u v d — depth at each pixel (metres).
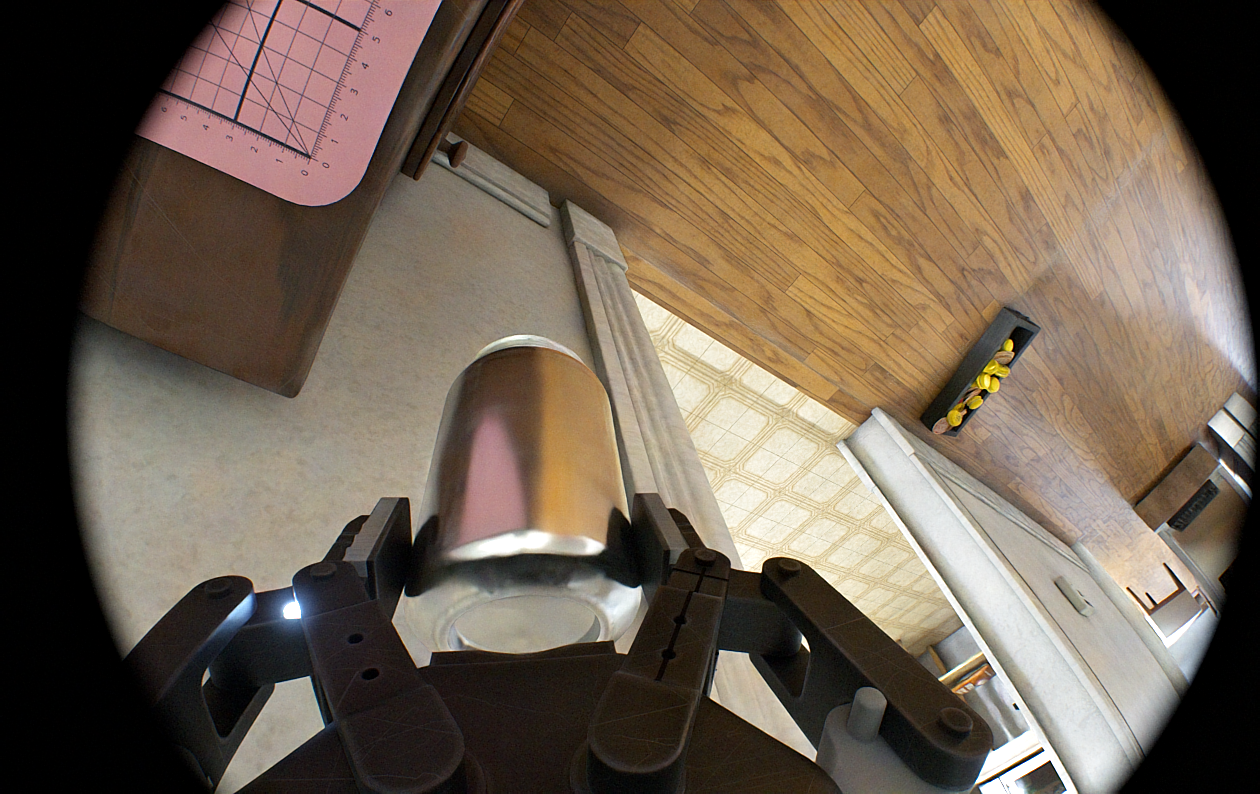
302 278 0.207
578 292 0.706
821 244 1.154
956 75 0.972
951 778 0.067
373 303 0.394
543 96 0.855
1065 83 1.018
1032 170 1.145
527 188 0.880
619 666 0.083
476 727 0.068
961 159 1.092
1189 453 2.300
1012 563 1.267
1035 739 2.052
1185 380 1.907
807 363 1.364
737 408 1.408
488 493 0.133
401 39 0.162
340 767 0.058
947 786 0.068
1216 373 1.961
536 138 0.895
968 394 1.510
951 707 0.074
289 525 0.226
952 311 1.365
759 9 0.837
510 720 0.070
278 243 0.196
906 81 0.963
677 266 1.110
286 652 0.090
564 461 0.147
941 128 1.038
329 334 0.337
